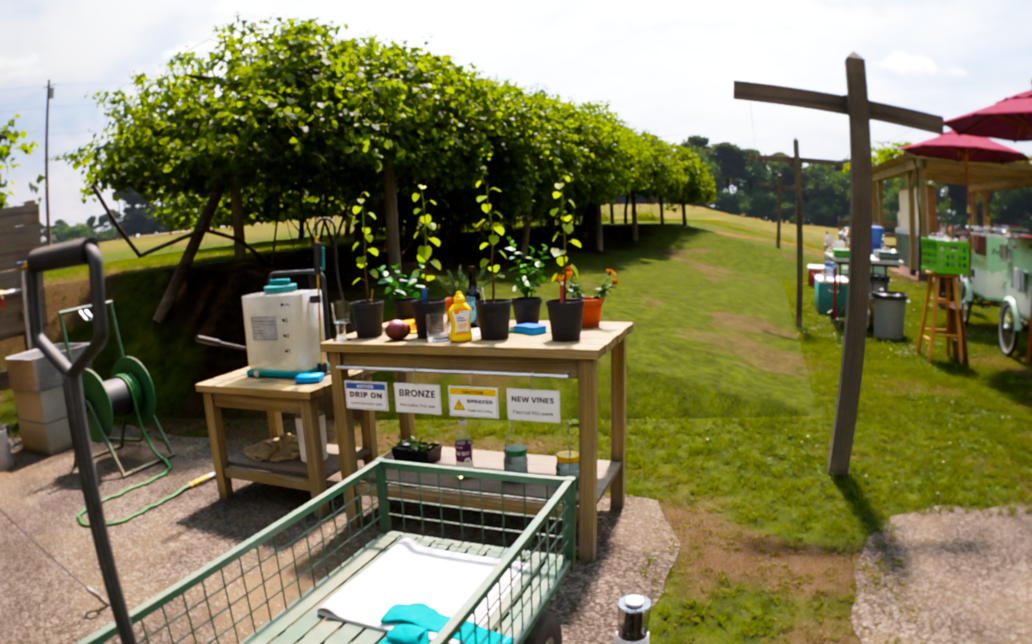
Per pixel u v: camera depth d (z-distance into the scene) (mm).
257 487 3113
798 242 6425
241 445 3761
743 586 2000
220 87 4638
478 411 2247
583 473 2203
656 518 2554
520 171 6780
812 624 1728
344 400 2527
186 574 2277
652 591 2038
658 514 2588
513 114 7482
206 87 4571
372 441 3063
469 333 2325
